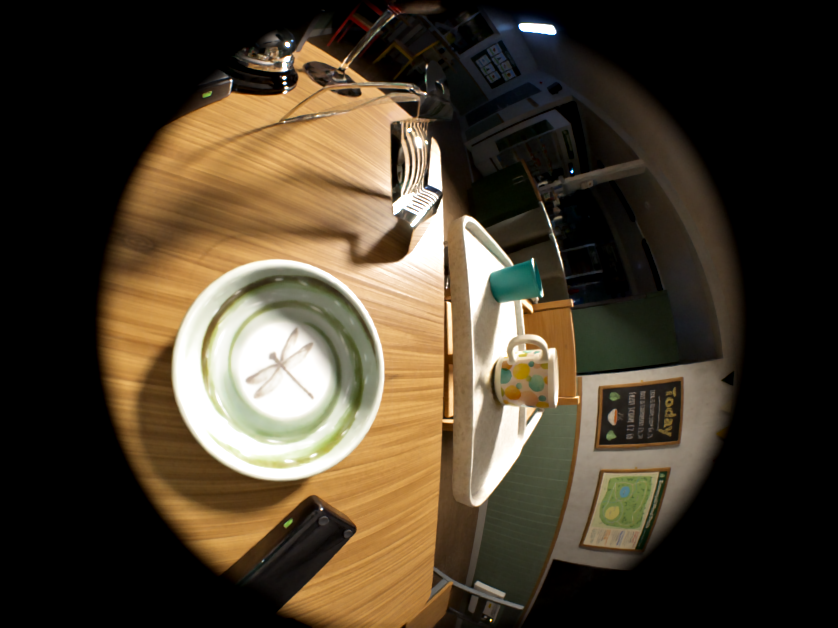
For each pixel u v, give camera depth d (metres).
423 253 0.179
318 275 0.081
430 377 0.163
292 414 0.074
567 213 5.434
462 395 0.197
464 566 1.270
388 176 0.156
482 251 0.304
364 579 0.070
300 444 0.071
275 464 0.055
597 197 3.066
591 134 1.840
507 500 1.444
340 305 0.094
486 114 2.645
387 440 0.121
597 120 1.266
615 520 0.683
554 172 3.151
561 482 1.178
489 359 0.265
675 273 1.136
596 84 0.827
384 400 0.125
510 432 0.314
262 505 0.053
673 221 0.920
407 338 0.149
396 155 0.096
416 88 0.057
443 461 1.264
